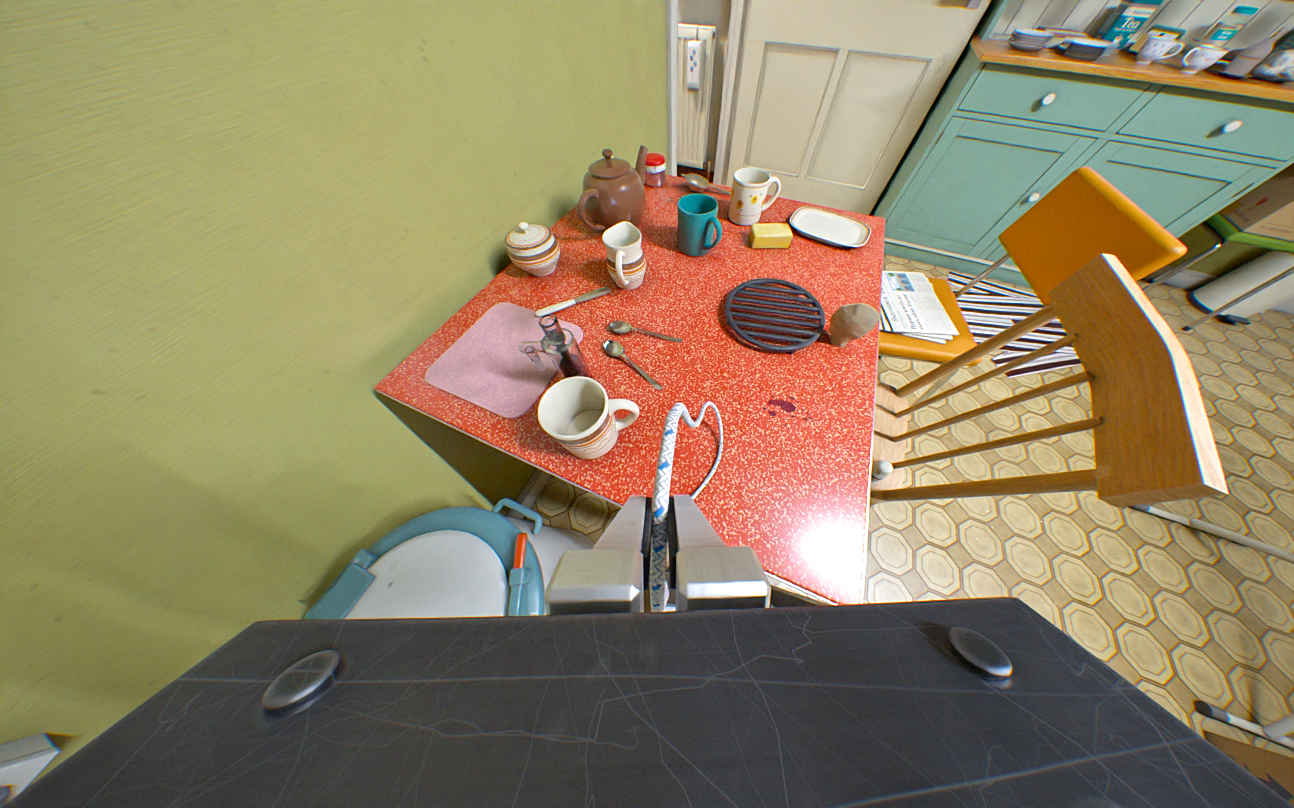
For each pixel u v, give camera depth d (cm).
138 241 25.6
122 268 25.3
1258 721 75.5
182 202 27.0
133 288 26.1
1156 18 109.9
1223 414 124.9
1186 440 28.2
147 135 24.4
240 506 37.5
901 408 75.4
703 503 36.1
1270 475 110.7
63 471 25.6
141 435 29.0
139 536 30.7
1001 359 139.9
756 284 55.6
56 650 27.9
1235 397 129.4
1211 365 139.0
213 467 34.2
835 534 34.3
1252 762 66.9
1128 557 96.6
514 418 42.1
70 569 27.4
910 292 94.0
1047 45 107.7
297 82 30.7
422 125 42.0
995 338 56.5
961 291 96.9
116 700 32.4
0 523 23.6
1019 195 138.8
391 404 51.0
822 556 33.1
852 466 38.6
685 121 194.4
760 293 53.5
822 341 49.8
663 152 111.2
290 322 36.4
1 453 22.9
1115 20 107.5
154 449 30.0
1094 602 90.2
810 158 180.5
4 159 19.8
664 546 8.7
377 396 48.5
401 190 42.3
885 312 89.4
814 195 195.6
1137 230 57.2
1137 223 57.4
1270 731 71.7
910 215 162.3
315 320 38.5
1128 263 57.5
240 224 30.5
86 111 21.8
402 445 55.3
